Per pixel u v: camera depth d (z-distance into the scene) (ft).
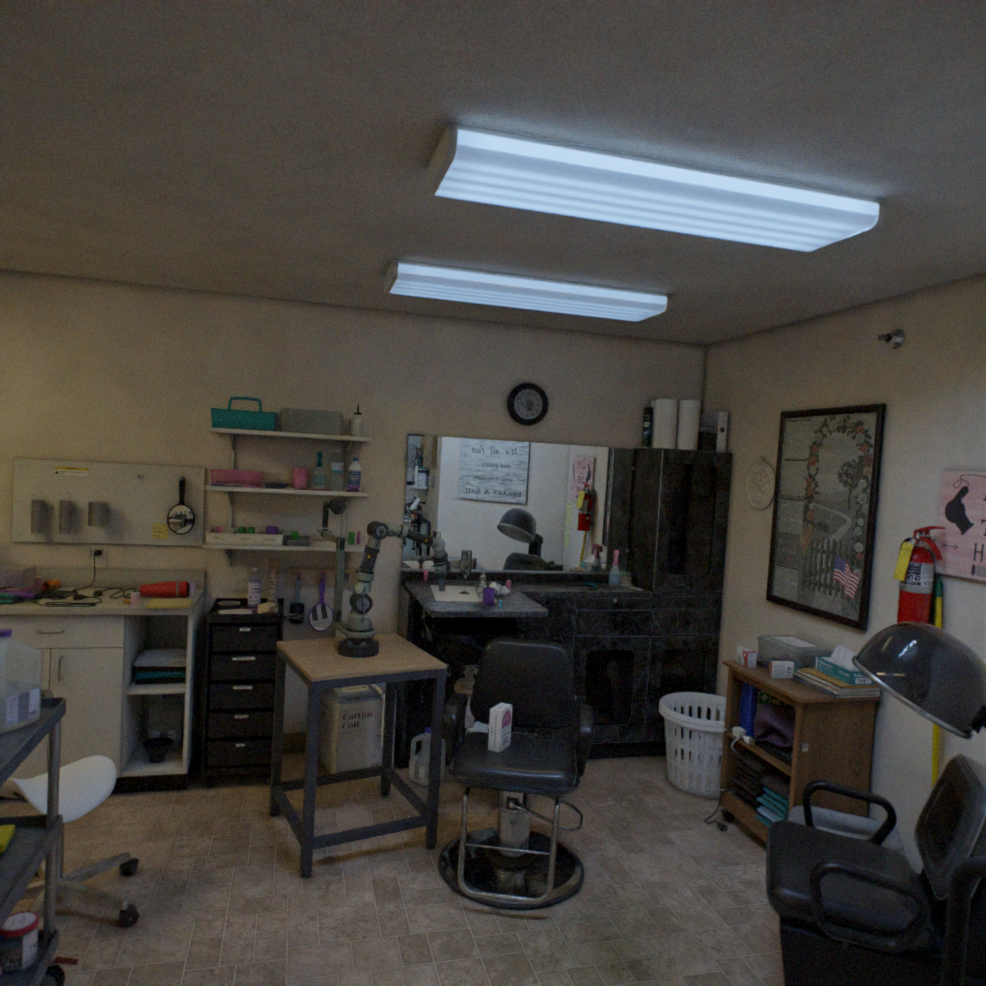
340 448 12.877
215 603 12.099
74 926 7.969
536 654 10.138
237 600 12.405
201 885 8.844
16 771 10.452
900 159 5.793
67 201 7.962
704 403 14.598
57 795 6.938
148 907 8.367
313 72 4.972
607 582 14.135
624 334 13.912
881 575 10.041
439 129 5.723
